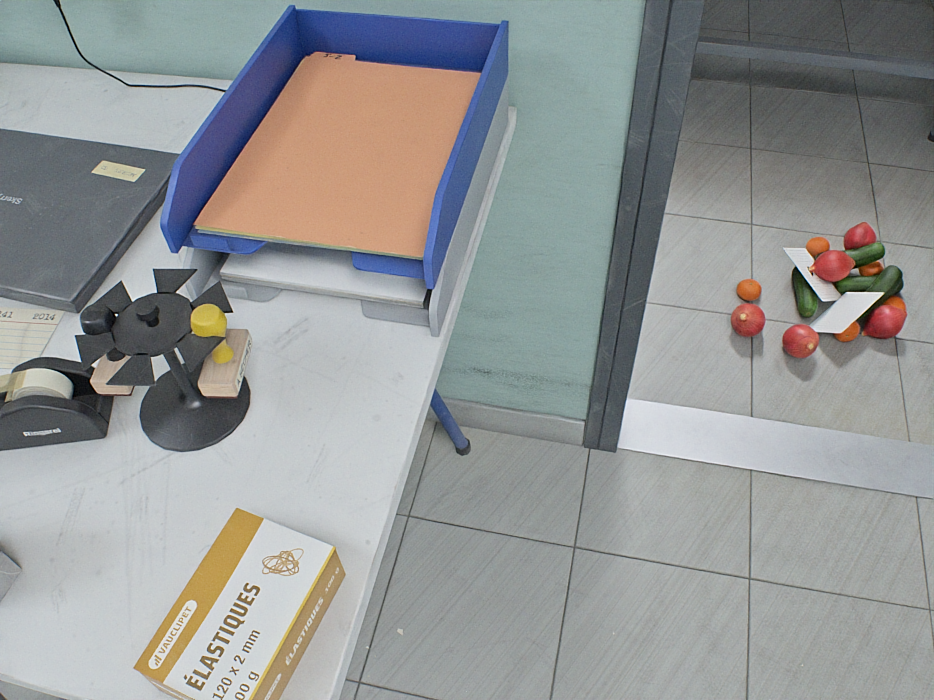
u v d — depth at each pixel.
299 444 0.679
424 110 0.850
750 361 1.645
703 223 1.912
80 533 0.632
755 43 2.018
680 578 1.357
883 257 1.824
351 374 0.724
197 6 0.974
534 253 1.176
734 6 2.562
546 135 1.012
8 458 0.679
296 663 0.558
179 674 0.512
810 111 2.186
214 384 0.633
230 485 0.656
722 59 2.363
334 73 0.902
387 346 0.744
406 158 0.799
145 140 0.963
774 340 1.678
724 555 1.380
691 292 1.772
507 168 1.066
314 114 0.853
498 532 1.425
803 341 1.589
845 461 1.484
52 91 1.043
